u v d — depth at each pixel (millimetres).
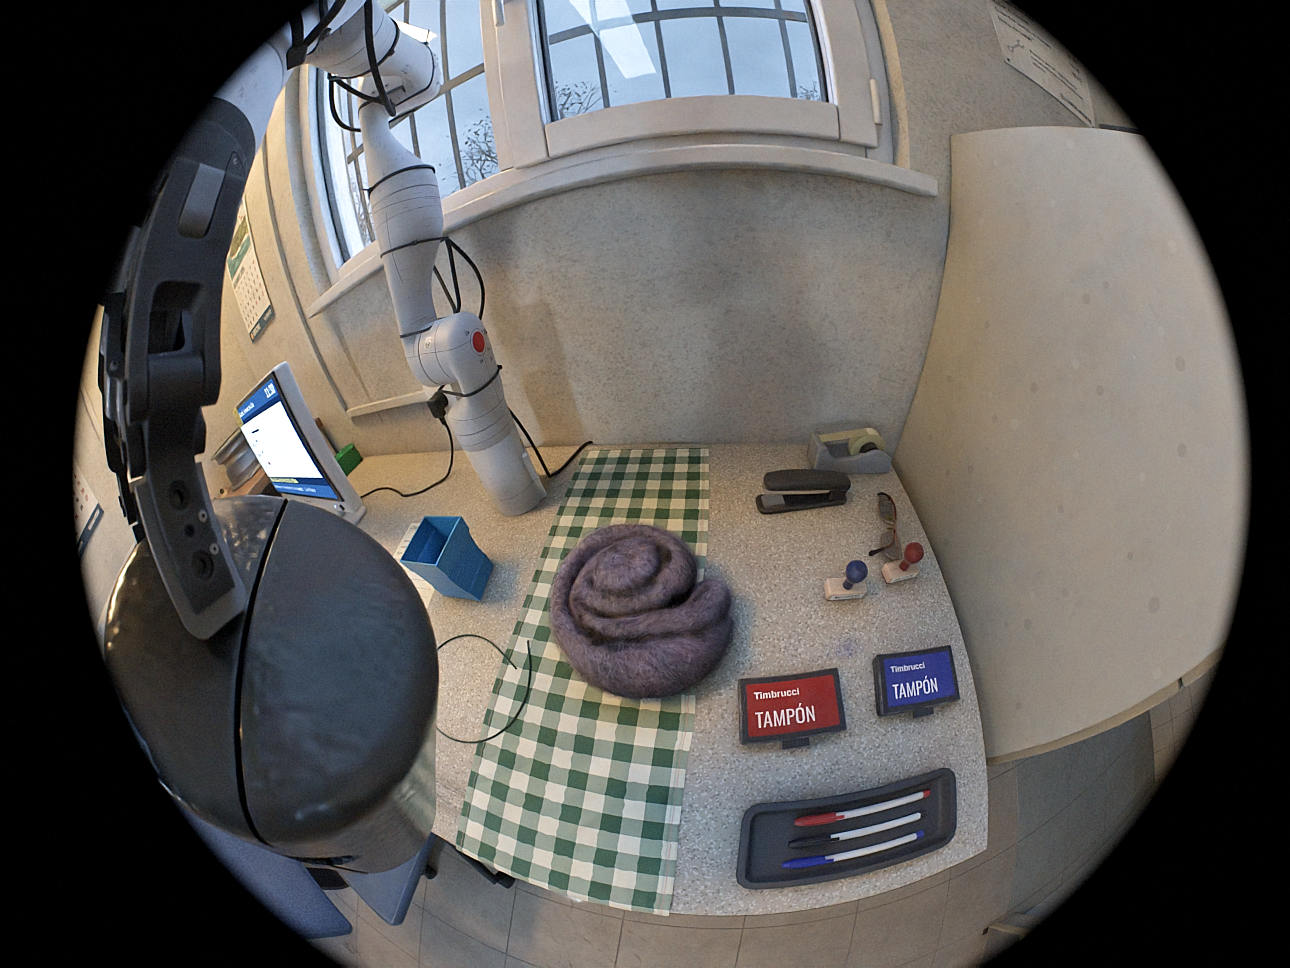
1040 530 196
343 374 583
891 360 454
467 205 320
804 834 163
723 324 468
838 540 419
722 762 239
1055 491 177
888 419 531
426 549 383
